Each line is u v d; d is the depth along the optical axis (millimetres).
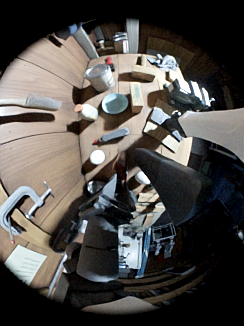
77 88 184
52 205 176
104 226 77
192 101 104
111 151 346
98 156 294
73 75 101
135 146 318
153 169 105
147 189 401
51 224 138
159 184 82
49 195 172
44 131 135
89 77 109
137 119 267
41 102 57
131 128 289
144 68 86
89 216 98
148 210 457
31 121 72
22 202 56
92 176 424
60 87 99
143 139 299
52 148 188
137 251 592
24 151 77
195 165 1041
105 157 363
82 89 213
